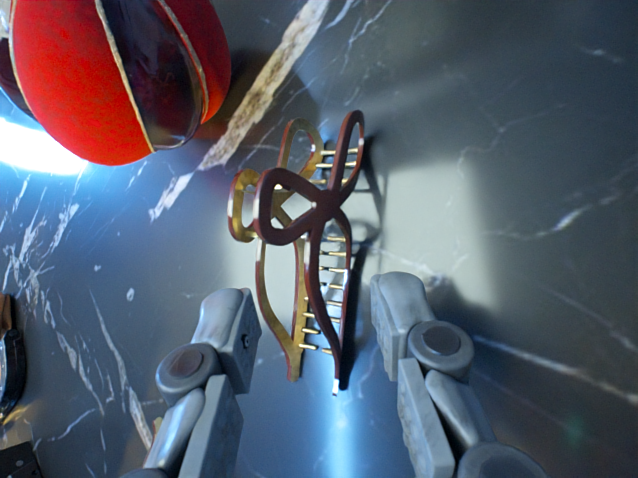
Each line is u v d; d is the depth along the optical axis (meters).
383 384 0.121
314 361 0.135
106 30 0.111
